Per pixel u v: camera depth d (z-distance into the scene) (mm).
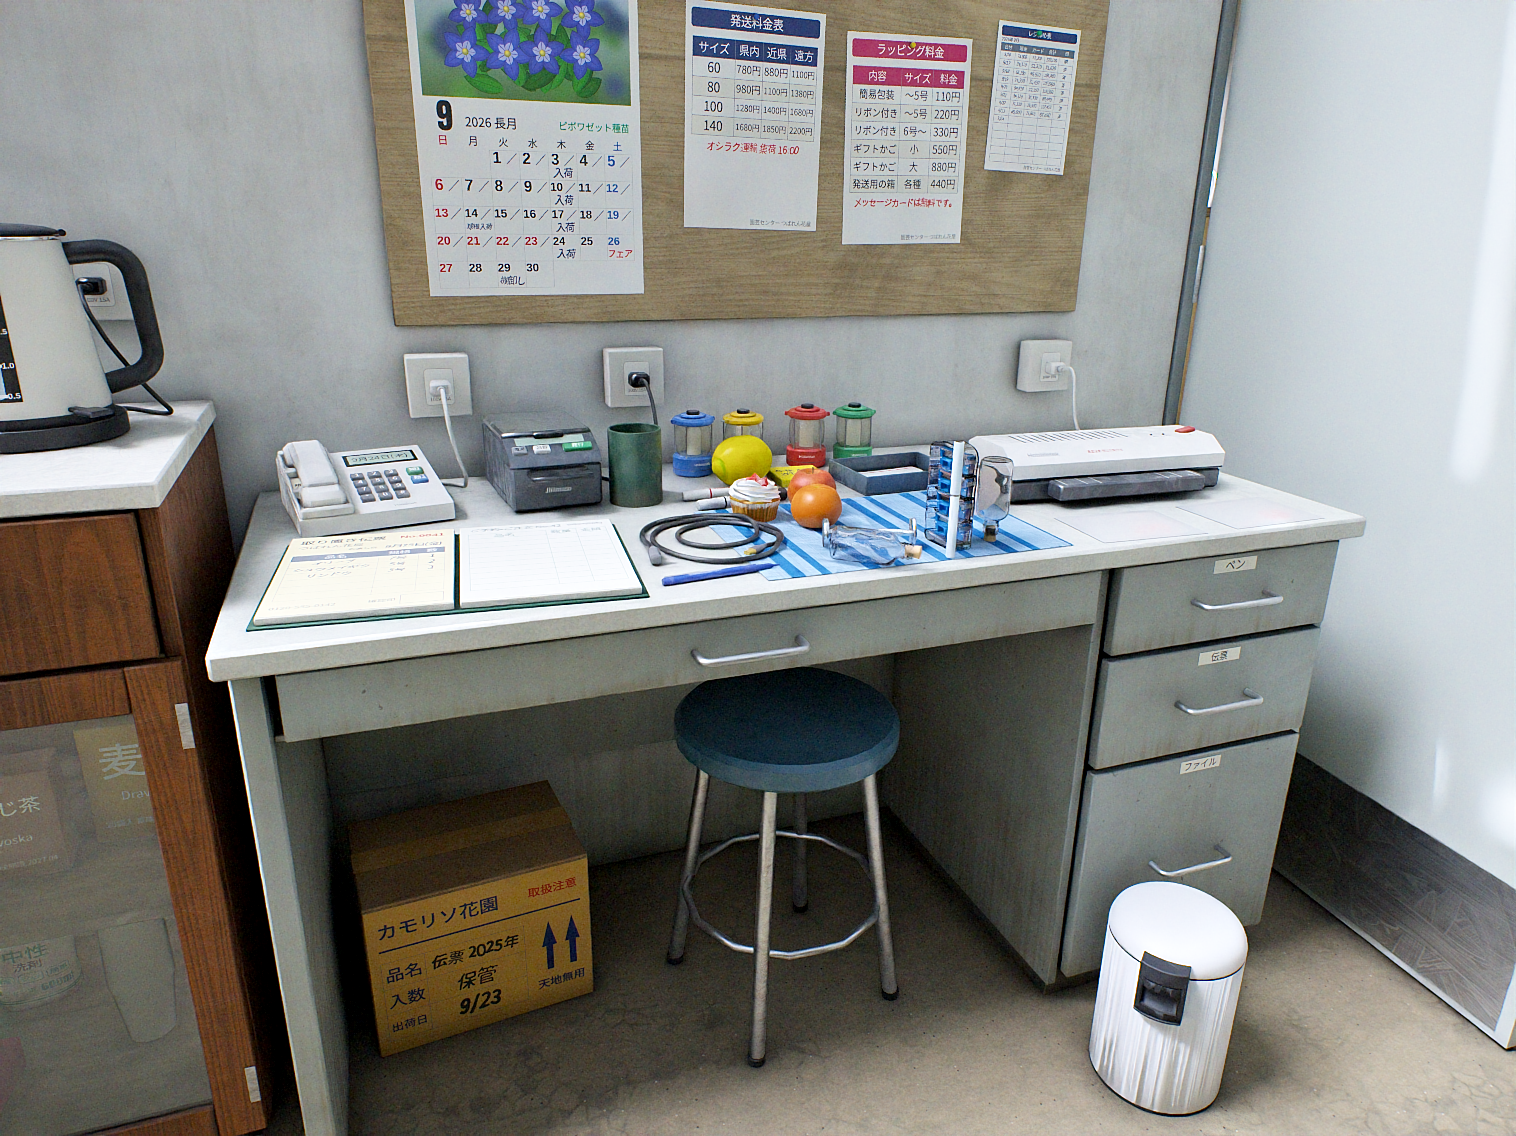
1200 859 1496
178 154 1267
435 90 1330
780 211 1541
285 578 1060
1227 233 1795
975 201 1650
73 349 1086
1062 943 1495
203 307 1327
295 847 1061
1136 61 1692
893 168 1582
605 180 1438
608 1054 1407
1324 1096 1359
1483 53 1343
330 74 1297
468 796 1675
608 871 1793
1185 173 1792
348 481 1308
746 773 1274
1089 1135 1295
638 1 1383
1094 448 1441
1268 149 1693
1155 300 1853
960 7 1542
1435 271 1432
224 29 1244
